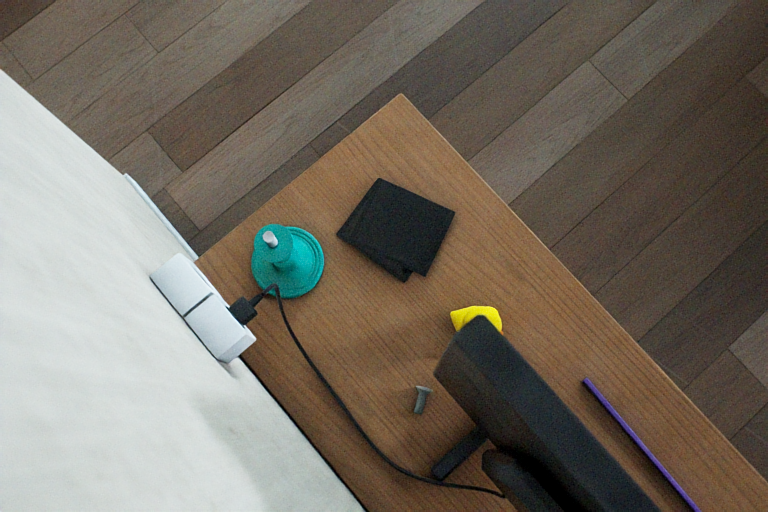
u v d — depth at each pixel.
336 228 1.050
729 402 1.506
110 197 1.085
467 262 1.039
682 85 1.656
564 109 1.644
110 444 0.361
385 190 1.048
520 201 1.599
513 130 1.634
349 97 1.652
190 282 0.839
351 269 1.037
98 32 1.689
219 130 1.636
